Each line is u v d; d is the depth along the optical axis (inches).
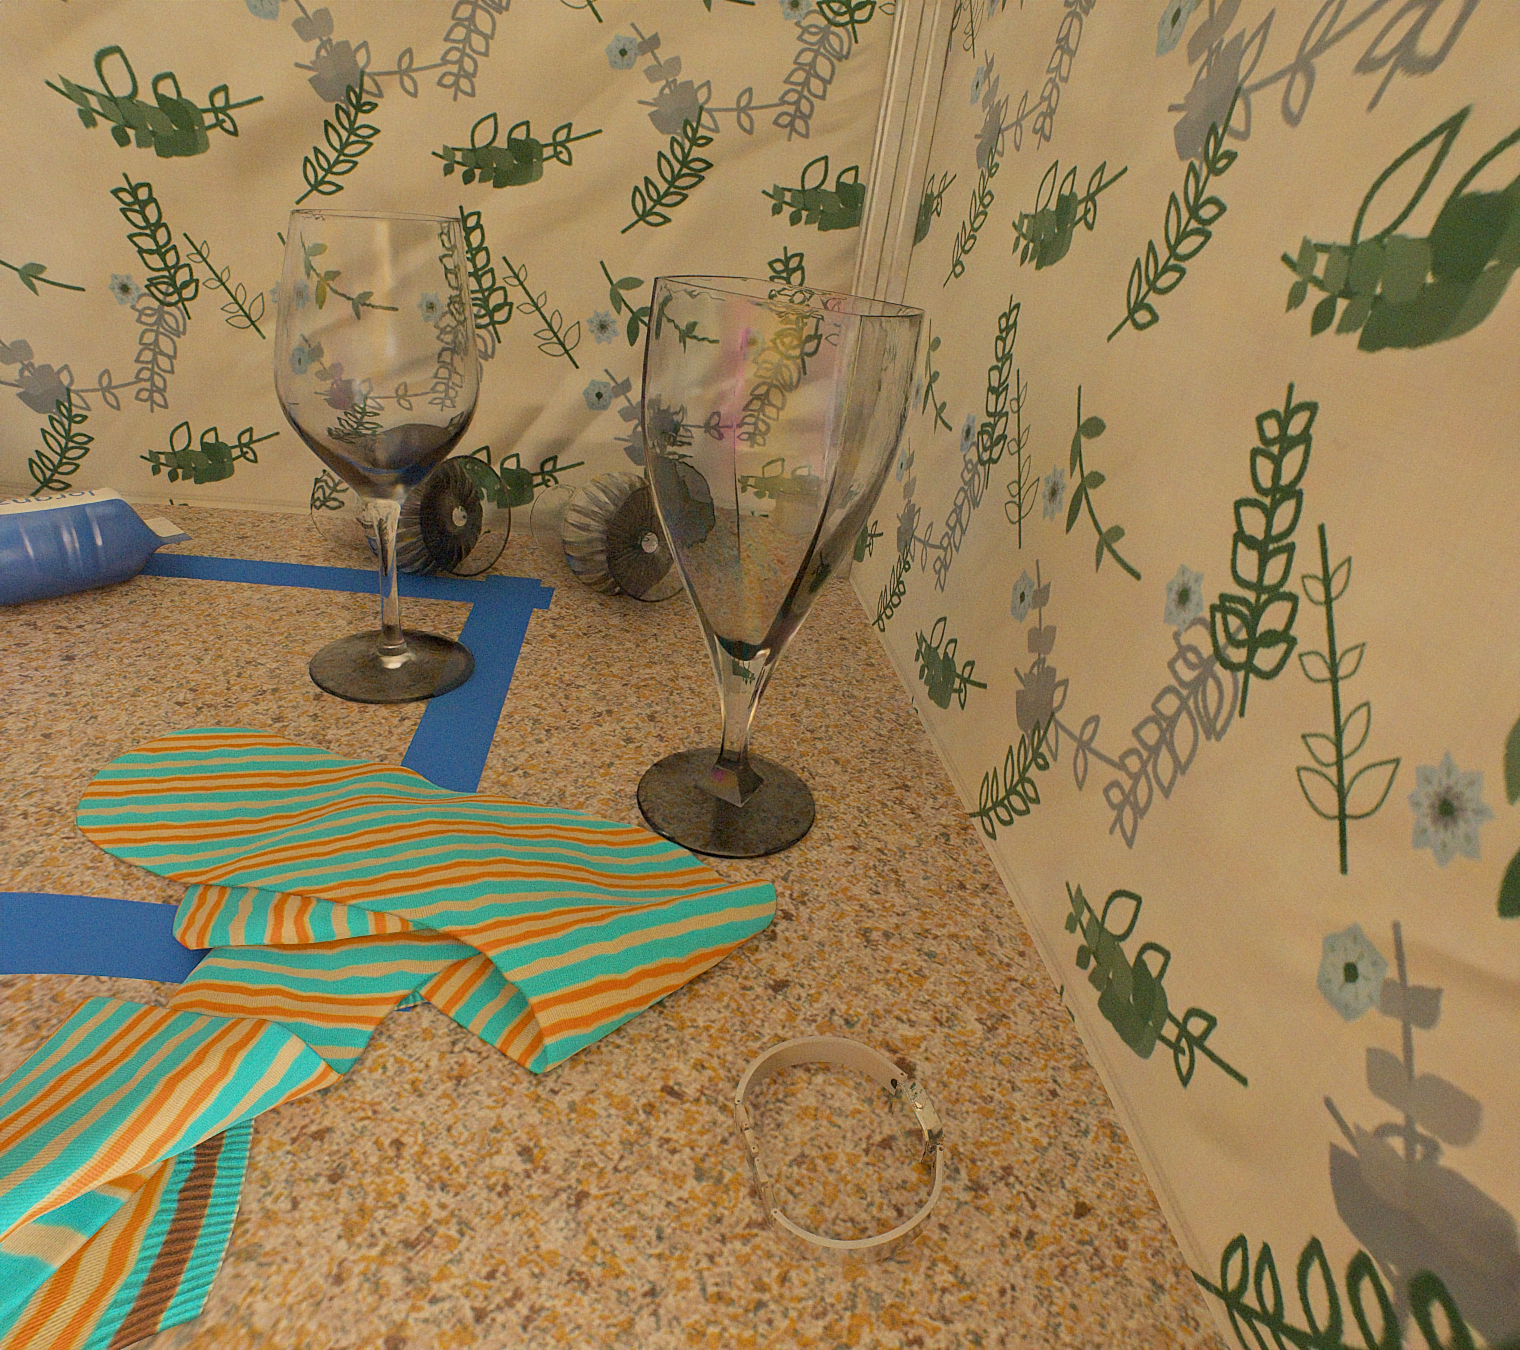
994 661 14.89
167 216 19.99
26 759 13.10
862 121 20.82
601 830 13.55
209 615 18.10
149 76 18.84
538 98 19.85
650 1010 10.85
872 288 21.59
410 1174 8.54
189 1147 7.82
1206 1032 8.92
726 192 21.29
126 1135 7.34
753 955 11.88
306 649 17.44
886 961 12.13
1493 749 5.96
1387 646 7.02
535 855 12.08
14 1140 7.34
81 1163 7.09
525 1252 8.04
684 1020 10.79
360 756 14.60
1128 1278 8.48
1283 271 8.41
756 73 20.09
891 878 13.69
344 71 19.05
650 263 21.87
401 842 11.85
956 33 18.70
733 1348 7.52
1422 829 6.51
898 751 17.10
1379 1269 6.62
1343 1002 7.13
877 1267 8.39
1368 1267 6.70
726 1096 9.94
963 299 17.61
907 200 20.73
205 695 15.49
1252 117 8.89
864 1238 8.66
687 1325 7.66
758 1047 10.59
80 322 20.83
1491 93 6.58
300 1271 7.50
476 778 14.48
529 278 21.73
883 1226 8.80
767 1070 10.15
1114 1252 8.73
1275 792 8.27
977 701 15.48
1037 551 13.62
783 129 20.74
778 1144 9.50
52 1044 8.54
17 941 10.14
